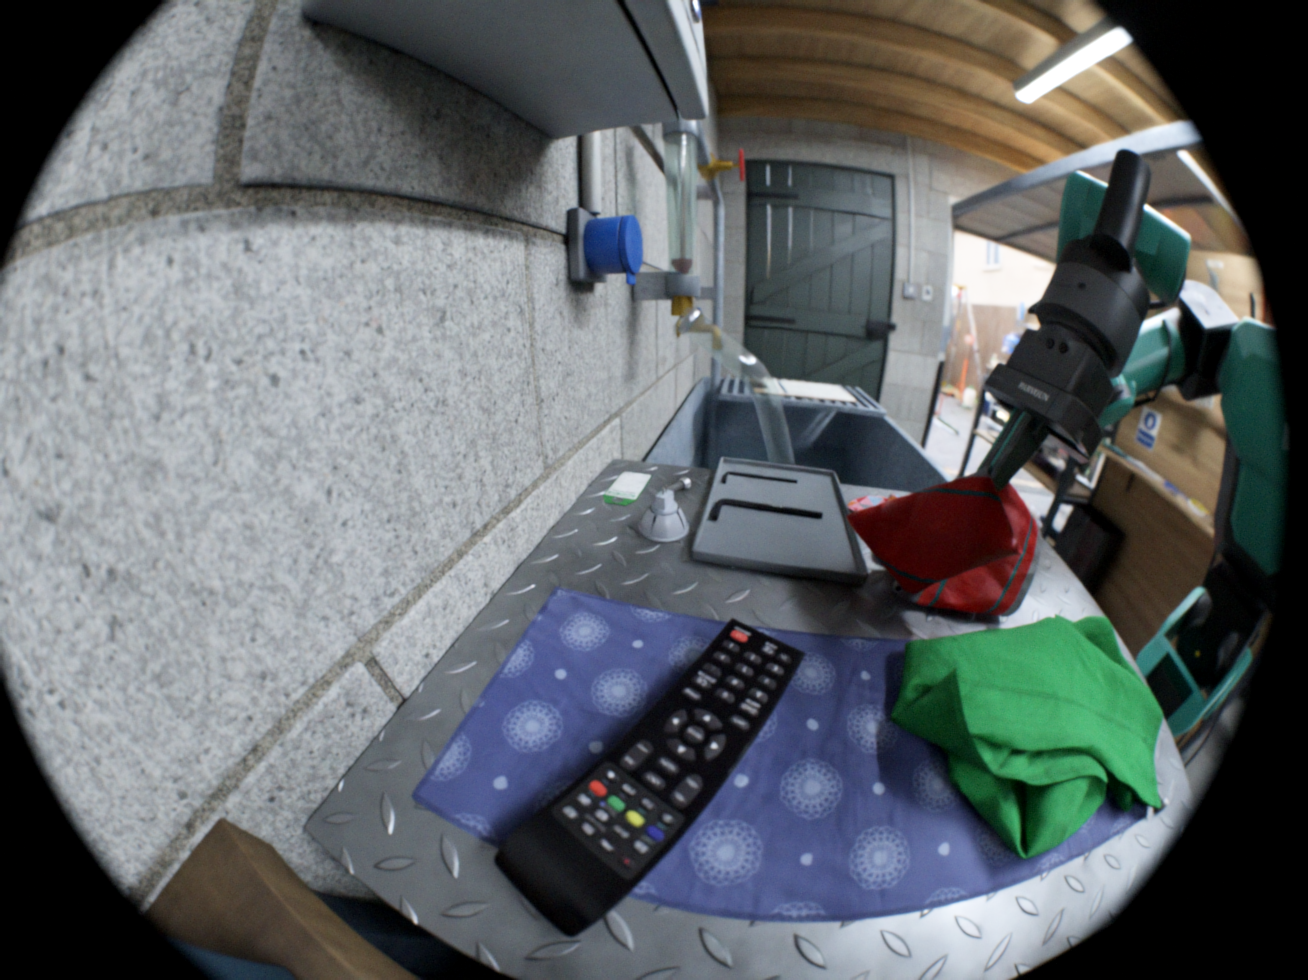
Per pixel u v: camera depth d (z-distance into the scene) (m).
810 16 0.648
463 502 0.238
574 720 0.178
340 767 0.126
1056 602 0.189
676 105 0.214
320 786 0.110
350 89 0.084
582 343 0.390
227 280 0.075
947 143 1.172
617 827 0.109
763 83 1.307
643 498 0.411
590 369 0.420
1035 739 0.089
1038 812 0.055
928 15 0.389
